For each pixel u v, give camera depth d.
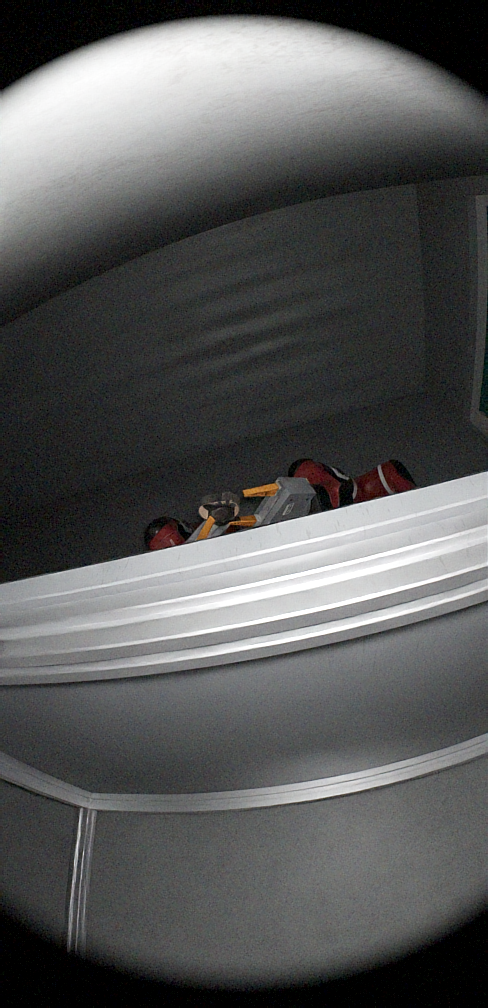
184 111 0.111
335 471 1.011
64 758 0.585
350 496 0.815
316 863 0.734
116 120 0.097
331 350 2.070
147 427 2.327
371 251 1.715
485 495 0.223
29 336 1.885
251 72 0.088
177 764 0.588
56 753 0.564
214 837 0.849
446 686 0.437
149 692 0.375
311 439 2.201
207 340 2.004
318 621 0.217
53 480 2.536
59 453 2.399
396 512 0.235
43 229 0.215
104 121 0.093
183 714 0.420
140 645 0.225
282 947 0.584
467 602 0.220
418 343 2.043
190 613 0.231
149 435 2.365
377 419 2.157
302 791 0.752
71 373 2.057
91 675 0.253
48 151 0.097
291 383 2.194
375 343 2.046
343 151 0.299
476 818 0.678
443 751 0.713
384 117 0.176
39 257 0.321
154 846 0.856
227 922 0.660
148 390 2.170
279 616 0.213
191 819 0.901
